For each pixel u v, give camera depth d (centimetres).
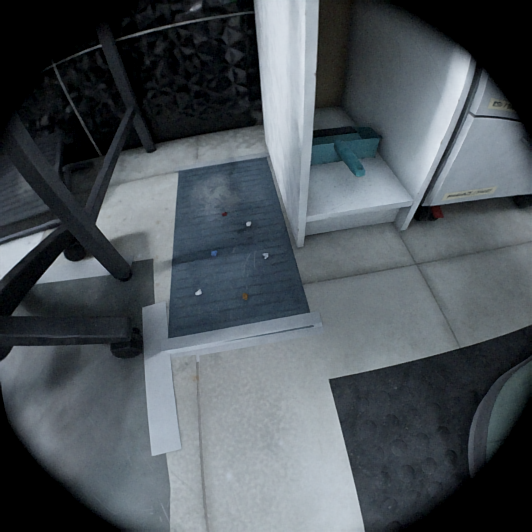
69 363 44.8
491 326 42.4
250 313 47.8
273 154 67.3
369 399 38.0
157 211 66.2
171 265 55.9
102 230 64.2
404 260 51.9
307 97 30.7
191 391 41.1
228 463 35.0
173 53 64.8
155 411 39.5
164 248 58.9
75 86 65.7
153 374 42.9
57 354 45.9
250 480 33.5
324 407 38.3
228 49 66.4
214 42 64.4
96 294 53.1
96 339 37.7
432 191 47.3
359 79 59.0
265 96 62.2
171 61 66.5
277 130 54.2
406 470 31.9
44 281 56.3
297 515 30.6
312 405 38.6
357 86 60.9
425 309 45.6
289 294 49.3
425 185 45.8
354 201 49.9
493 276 47.9
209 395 40.6
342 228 57.3
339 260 53.2
